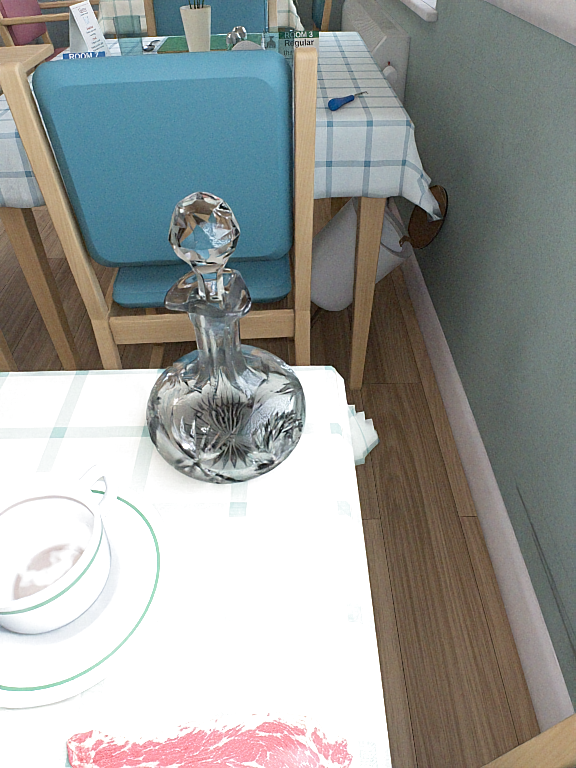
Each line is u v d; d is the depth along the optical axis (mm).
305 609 322
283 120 804
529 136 944
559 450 869
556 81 837
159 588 316
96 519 292
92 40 1331
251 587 333
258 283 1113
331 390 461
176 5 1733
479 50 1166
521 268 999
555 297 872
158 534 343
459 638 1022
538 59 894
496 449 1143
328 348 1671
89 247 966
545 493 920
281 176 874
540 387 934
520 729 903
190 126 800
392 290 1899
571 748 385
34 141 800
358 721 277
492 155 1121
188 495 385
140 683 292
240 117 793
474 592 1089
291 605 324
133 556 333
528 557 989
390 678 973
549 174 877
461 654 1000
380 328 1740
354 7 2427
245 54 744
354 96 1081
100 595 325
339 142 1020
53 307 1324
